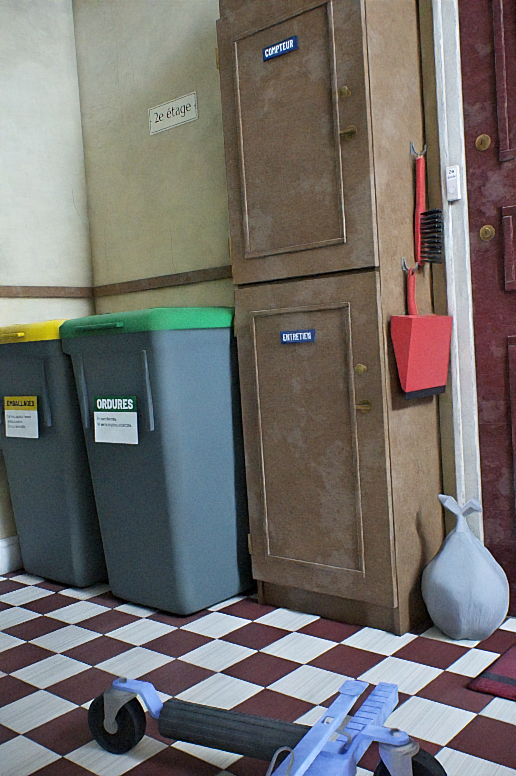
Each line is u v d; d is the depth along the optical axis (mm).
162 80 2811
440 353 2054
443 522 2196
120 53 2949
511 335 2013
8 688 1850
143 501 2252
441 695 1671
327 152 1999
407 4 2070
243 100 2170
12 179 2901
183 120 2753
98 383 2303
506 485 2058
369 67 1919
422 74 2132
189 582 2215
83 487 2532
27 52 2956
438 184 2129
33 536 2687
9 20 2898
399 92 2032
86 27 3069
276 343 2169
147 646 2056
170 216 2846
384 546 1990
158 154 2859
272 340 2178
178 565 2202
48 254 3019
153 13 2811
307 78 2020
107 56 3000
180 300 2850
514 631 1996
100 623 2254
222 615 2254
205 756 1486
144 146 2906
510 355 2011
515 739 1474
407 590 2035
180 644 2054
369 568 2027
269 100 2109
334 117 1969
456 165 2042
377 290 1940
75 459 2505
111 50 2982
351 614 2119
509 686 1667
